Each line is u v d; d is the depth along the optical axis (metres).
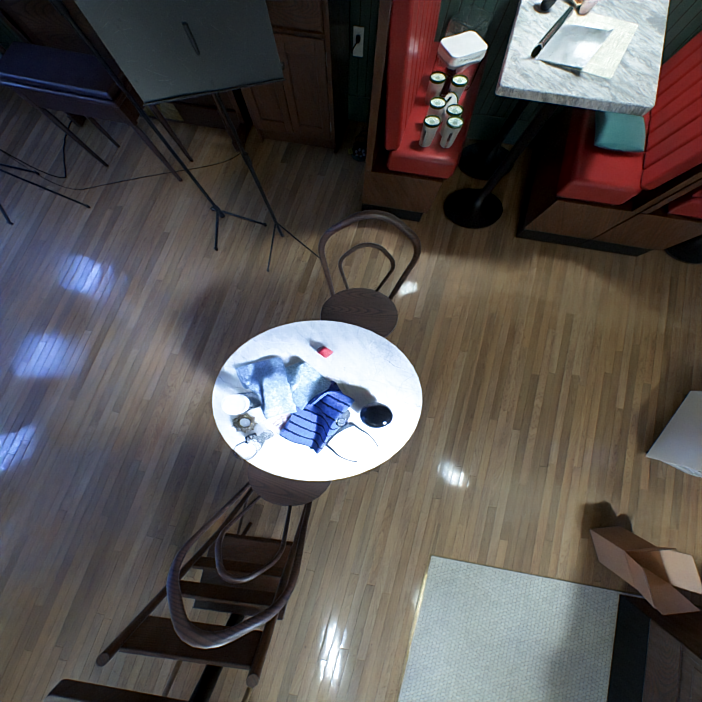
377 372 0.674
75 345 1.440
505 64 0.840
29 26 1.294
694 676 0.966
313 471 0.633
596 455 1.356
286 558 0.861
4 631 1.216
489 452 1.356
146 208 1.581
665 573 1.127
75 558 1.267
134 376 1.414
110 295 1.489
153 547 1.277
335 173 1.626
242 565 0.736
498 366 1.431
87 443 1.356
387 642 1.215
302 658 1.203
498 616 1.234
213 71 0.621
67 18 0.641
